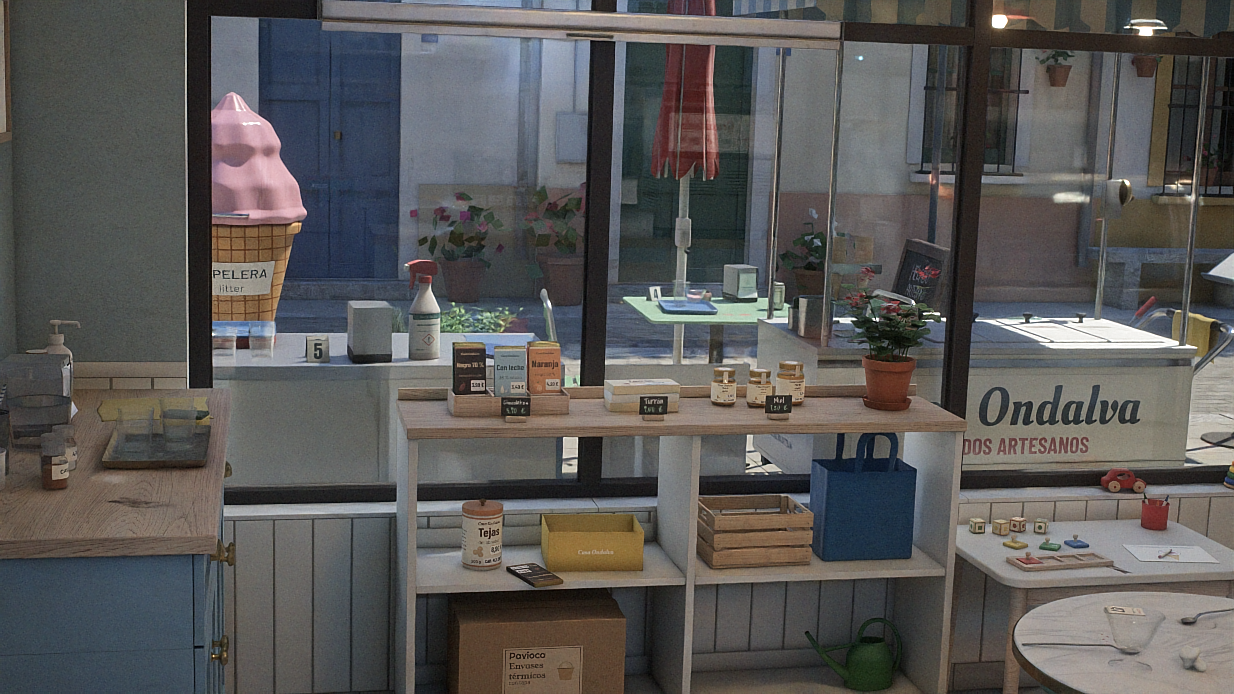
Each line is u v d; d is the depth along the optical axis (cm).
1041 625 291.7
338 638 420.6
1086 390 469.8
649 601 437.1
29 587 270.9
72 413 350.4
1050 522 453.8
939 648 421.3
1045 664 271.8
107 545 271.3
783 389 421.8
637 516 432.6
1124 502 462.9
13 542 268.0
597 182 426.6
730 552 410.2
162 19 387.7
